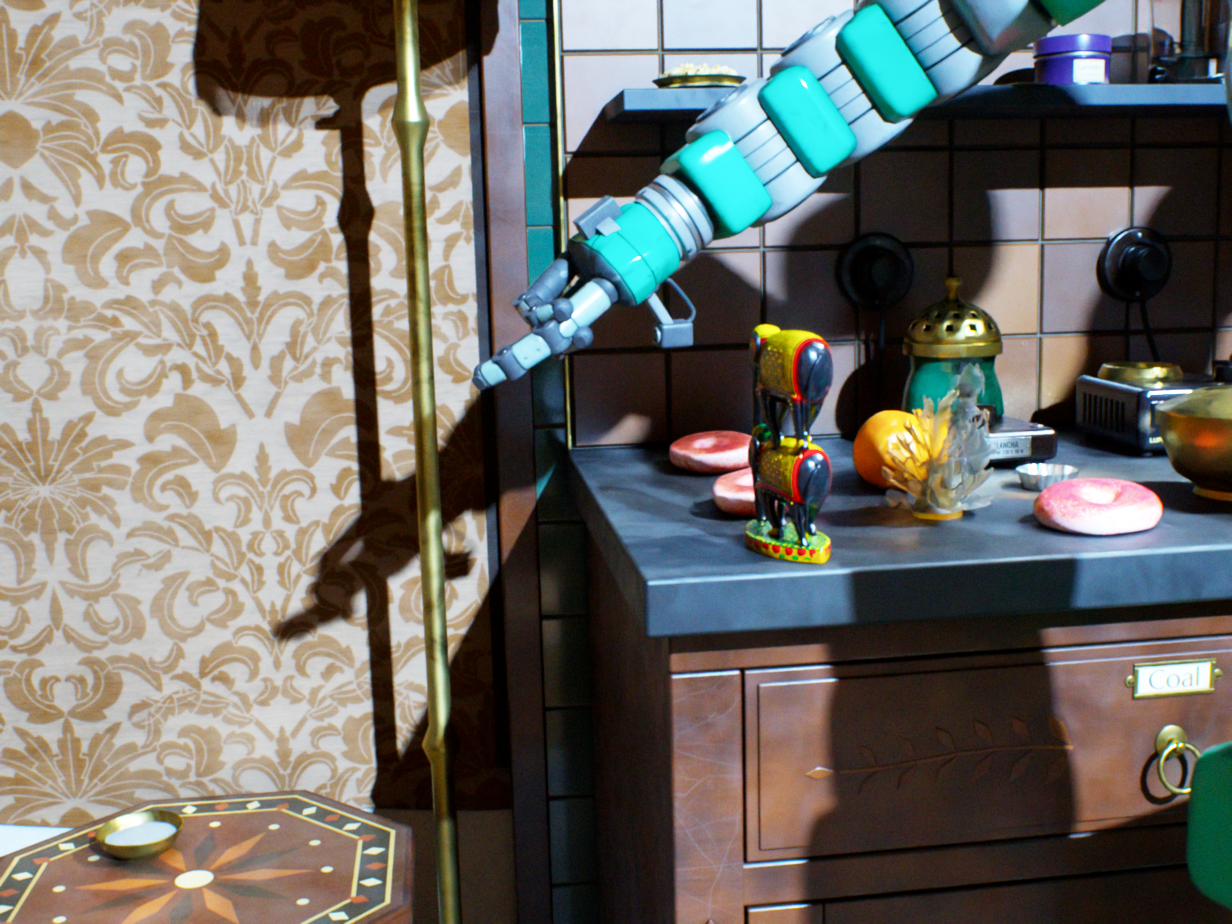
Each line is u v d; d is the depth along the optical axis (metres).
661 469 1.273
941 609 0.892
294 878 1.198
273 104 1.336
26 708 1.394
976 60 0.897
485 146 1.359
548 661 1.452
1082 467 1.221
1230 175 1.449
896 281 1.376
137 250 1.338
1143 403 1.247
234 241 1.349
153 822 1.291
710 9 1.353
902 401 1.316
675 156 0.945
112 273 1.337
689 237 0.935
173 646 1.400
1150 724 0.956
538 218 1.380
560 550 1.435
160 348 1.355
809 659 0.918
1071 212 1.433
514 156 1.363
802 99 0.920
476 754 1.464
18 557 1.370
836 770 0.930
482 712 1.458
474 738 1.461
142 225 1.335
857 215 1.408
